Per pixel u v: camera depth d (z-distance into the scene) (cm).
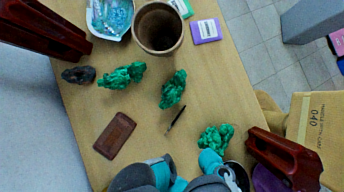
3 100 19.5
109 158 27.2
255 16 143.9
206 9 37.1
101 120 28.5
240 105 35.4
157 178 7.0
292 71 144.0
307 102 56.1
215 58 35.7
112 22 30.8
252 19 142.6
